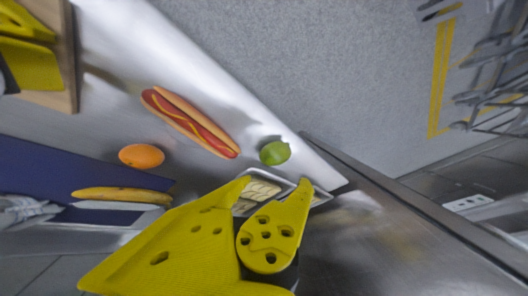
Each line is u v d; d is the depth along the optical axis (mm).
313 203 414
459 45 825
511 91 887
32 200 234
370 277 284
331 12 626
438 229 261
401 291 246
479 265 212
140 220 372
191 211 50
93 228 360
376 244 309
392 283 259
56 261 301
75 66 121
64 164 194
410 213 302
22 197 222
